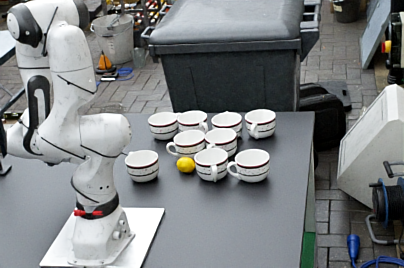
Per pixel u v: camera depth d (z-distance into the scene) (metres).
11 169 2.425
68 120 1.750
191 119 2.548
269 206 2.036
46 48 1.733
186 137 2.395
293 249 1.834
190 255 1.857
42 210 2.150
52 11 1.728
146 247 1.892
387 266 2.917
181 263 1.829
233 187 2.157
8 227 2.080
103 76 5.297
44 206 2.170
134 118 2.713
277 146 2.375
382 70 4.884
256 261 1.803
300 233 1.897
